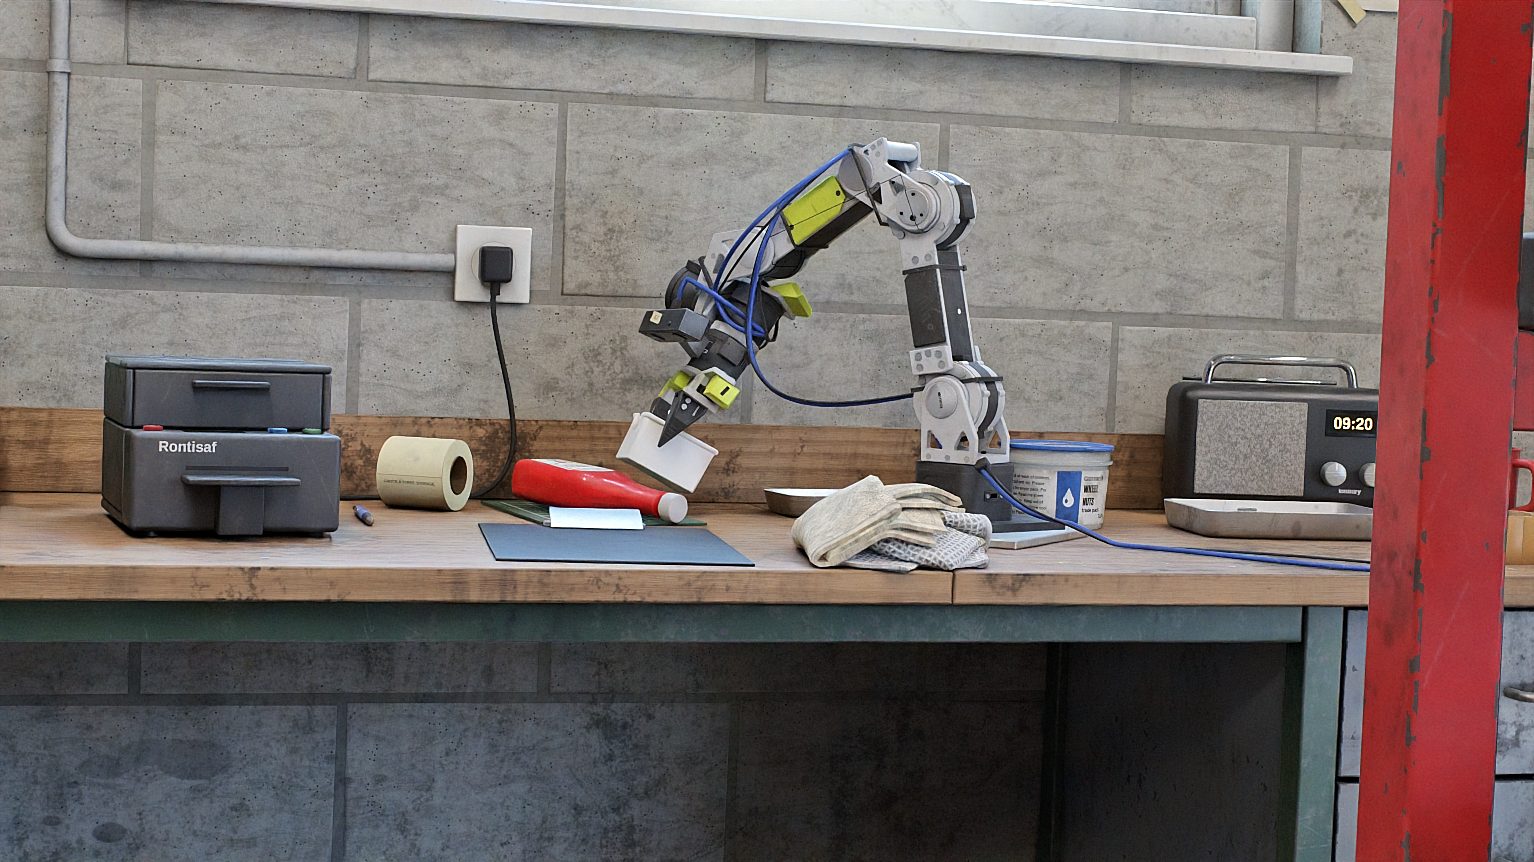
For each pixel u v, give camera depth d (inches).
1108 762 116.80
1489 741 41.36
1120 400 124.17
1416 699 40.97
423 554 91.65
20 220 110.15
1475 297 40.82
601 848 118.60
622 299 117.39
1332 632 98.71
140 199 111.46
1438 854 41.23
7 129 109.79
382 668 115.39
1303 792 98.78
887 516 92.18
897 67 120.16
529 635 90.56
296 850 114.85
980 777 123.35
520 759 117.34
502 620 90.28
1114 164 123.39
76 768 112.10
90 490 110.67
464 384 115.66
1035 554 100.16
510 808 117.34
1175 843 109.96
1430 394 40.72
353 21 113.36
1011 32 124.44
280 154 112.89
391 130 114.12
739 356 110.31
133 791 112.80
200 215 112.12
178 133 111.67
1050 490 110.88
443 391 115.43
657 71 117.13
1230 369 125.62
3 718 111.16
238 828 114.11
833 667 121.03
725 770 119.98
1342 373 127.25
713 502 118.11
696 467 109.84
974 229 121.69
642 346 117.74
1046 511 111.01
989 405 105.64
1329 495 121.17
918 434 120.54
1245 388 120.67
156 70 111.32
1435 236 40.62
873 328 120.59
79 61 110.41
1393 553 41.56
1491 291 40.89
